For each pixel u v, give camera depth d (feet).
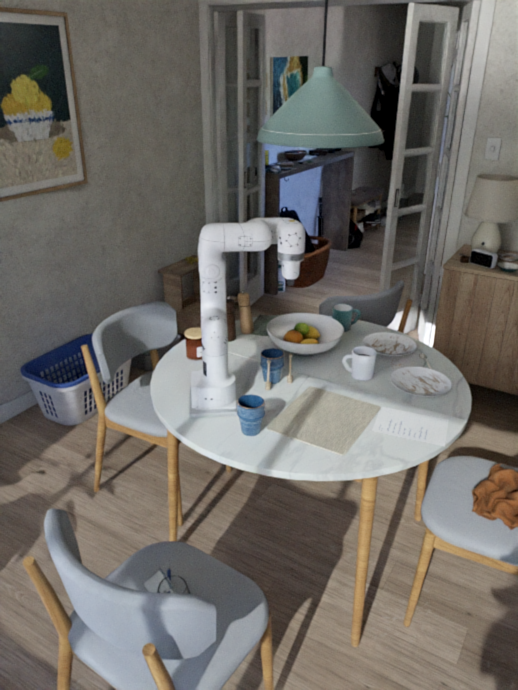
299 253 5.381
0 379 9.959
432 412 5.987
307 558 7.409
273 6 11.377
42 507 8.236
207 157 13.279
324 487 8.648
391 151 22.723
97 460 8.228
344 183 18.552
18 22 8.628
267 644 5.145
